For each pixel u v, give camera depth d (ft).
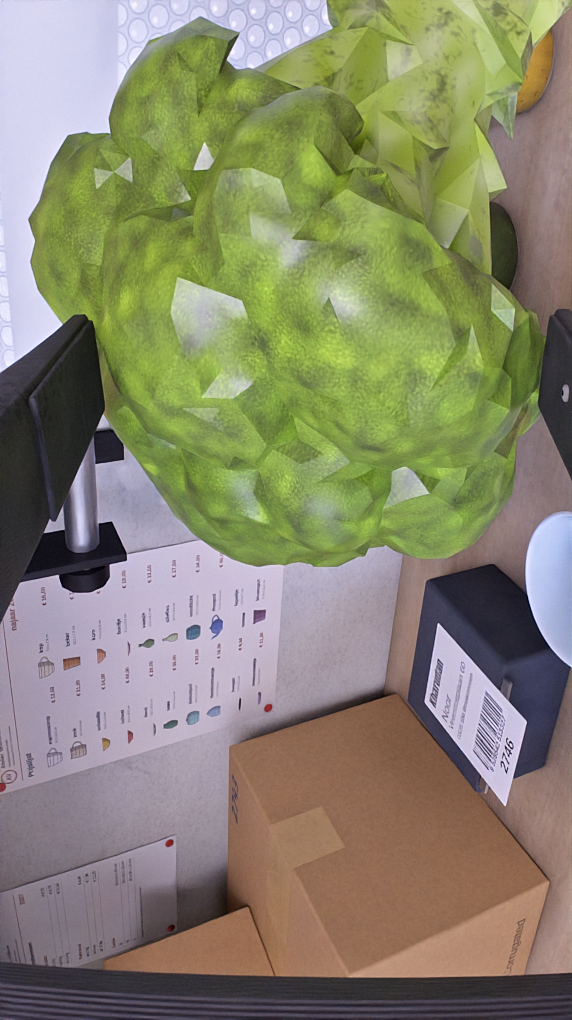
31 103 1.129
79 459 0.508
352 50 0.604
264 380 0.493
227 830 3.017
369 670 2.988
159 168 0.530
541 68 1.806
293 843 2.346
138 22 1.125
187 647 2.545
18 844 2.592
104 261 0.525
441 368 0.451
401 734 2.758
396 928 2.126
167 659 2.530
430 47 0.633
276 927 2.467
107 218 0.540
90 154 0.551
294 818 2.425
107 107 1.154
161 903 3.020
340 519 0.563
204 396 0.493
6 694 2.321
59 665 2.360
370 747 2.697
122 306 0.505
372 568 2.769
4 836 2.552
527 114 1.944
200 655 2.583
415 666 2.331
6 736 2.383
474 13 0.637
